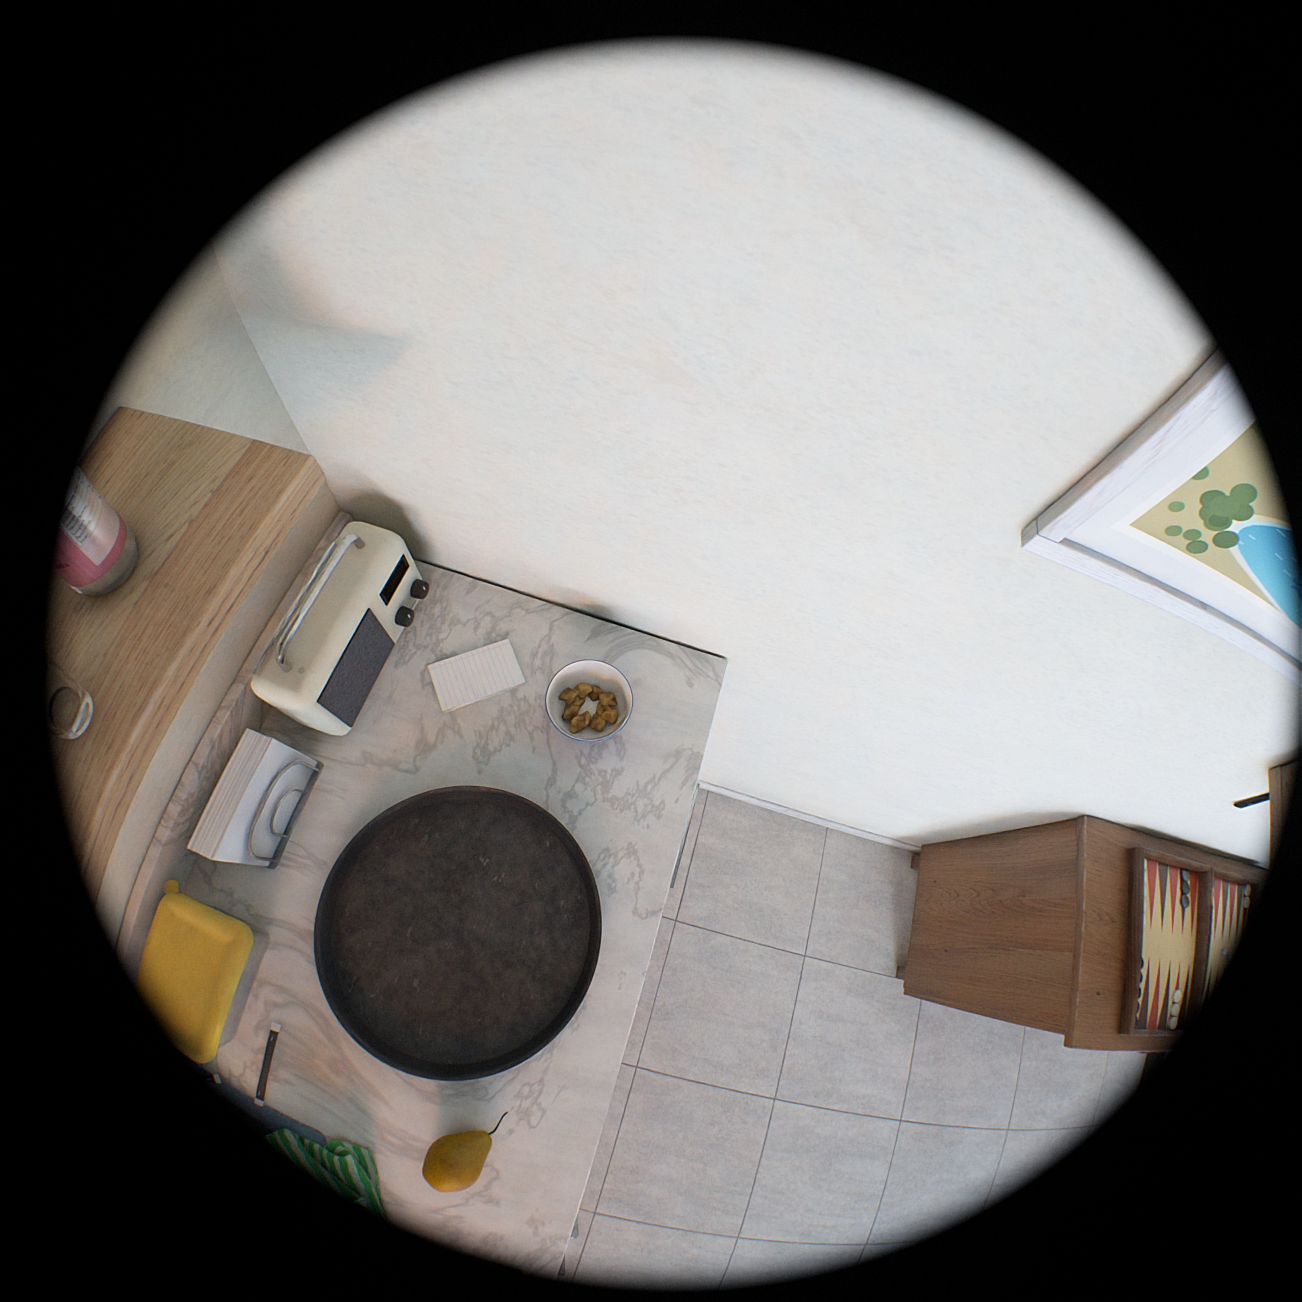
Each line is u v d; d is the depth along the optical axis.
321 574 0.606
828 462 0.473
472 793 0.707
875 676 0.790
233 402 0.510
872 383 0.394
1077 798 0.995
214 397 0.483
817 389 0.412
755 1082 1.405
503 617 0.826
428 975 0.626
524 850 0.701
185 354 0.425
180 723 0.574
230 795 0.554
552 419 0.514
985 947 1.215
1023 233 0.272
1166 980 0.931
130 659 0.300
